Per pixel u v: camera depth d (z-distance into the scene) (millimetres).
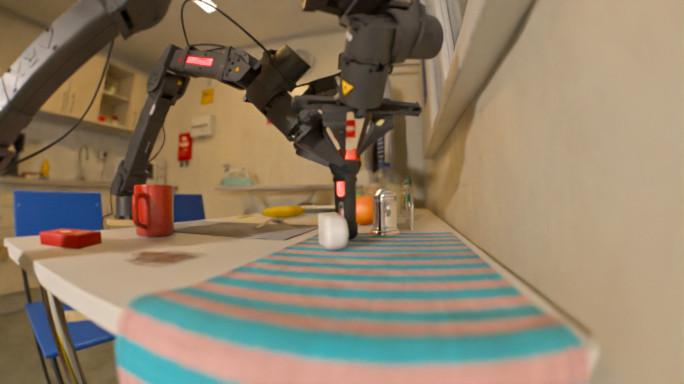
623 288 107
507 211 332
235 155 2509
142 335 121
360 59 295
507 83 304
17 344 553
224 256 328
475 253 327
